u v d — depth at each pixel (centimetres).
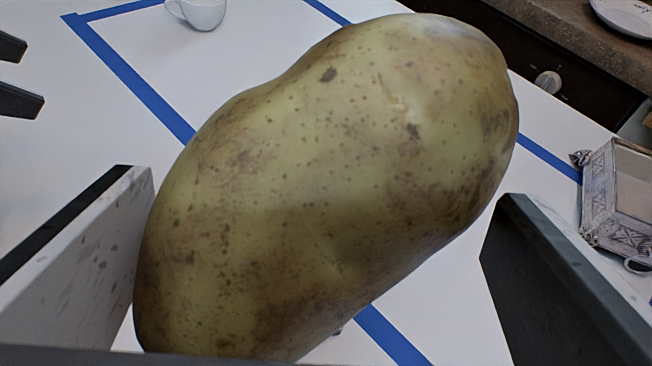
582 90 76.4
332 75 8.5
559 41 73.9
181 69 58.1
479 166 9.0
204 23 62.9
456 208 9.1
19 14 60.6
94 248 7.4
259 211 8.0
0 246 38.1
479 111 8.6
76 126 48.7
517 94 66.9
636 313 6.1
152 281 8.4
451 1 87.3
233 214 8.0
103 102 51.8
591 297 6.5
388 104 8.4
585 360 6.3
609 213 45.5
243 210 8.0
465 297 42.1
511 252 8.9
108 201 7.9
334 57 8.8
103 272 7.8
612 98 73.4
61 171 44.4
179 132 50.5
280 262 8.1
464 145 8.6
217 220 8.0
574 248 7.6
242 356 8.3
